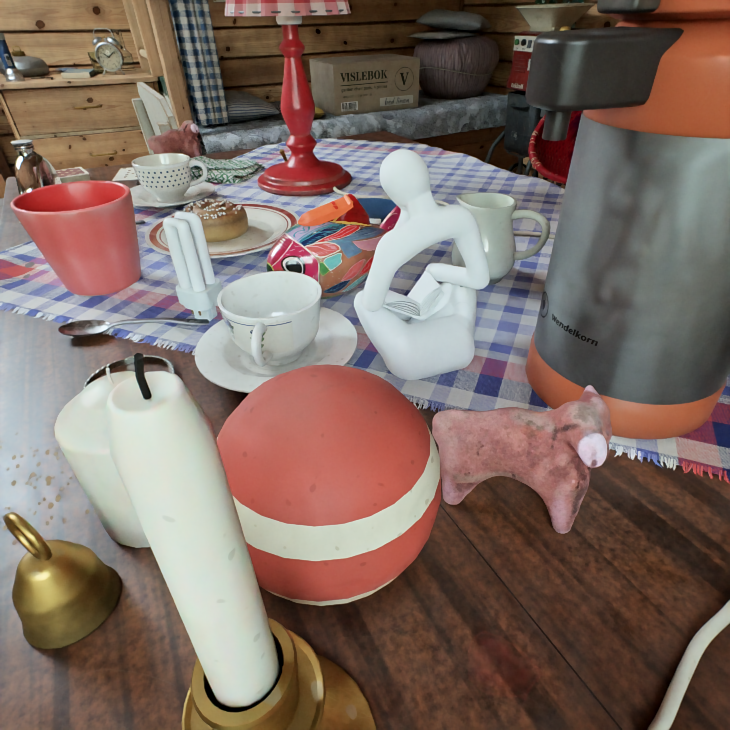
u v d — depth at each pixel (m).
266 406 0.216
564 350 0.345
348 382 0.224
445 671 0.232
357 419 0.209
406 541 0.213
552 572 0.271
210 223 0.627
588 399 0.270
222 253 0.589
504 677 0.230
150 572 0.276
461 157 0.978
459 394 0.393
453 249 0.541
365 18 3.106
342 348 0.422
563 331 0.341
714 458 0.335
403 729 0.215
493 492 0.315
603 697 0.223
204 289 0.468
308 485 0.195
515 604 0.257
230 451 0.213
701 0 0.220
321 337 0.448
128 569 0.278
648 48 0.234
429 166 0.946
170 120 1.058
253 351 0.358
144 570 0.277
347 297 0.529
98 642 0.247
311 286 0.424
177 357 0.445
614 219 0.283
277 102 2.951
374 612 0.255
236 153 1.061
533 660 0.236
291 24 0.734
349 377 0.229
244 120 2.621
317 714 0.166
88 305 0.524
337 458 0.198
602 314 0.311
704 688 0.226
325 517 0.195
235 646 0.131
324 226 0.475
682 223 0.263
